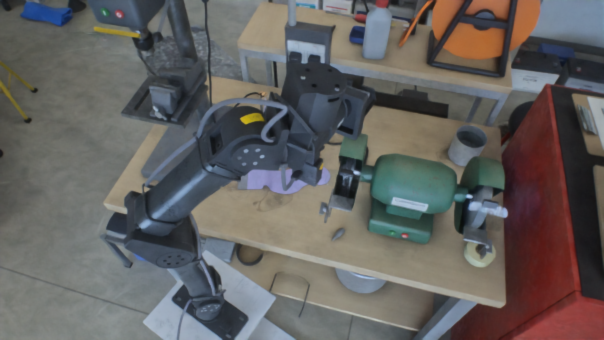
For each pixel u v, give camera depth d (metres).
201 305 0.820
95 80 2.645
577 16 2.596
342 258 1.014
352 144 0.913
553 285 0.856
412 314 1.513
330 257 1.016
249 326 0.921
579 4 2.534
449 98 2.505
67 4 3.224
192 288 0.761
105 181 2.146
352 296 1.558
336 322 1.692
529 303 0.949
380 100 1.413
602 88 2.359
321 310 1.724
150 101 0.987
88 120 2.423
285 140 0.469
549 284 0.874
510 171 1.273
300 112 0.453
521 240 1.076
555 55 2.451
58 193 2.102
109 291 1.780
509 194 1.239
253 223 1.077
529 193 1.090
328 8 2.615
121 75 2.672
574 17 2.607
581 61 2.388
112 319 1.706
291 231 1.061
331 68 0.473
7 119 2.438
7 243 1.926
